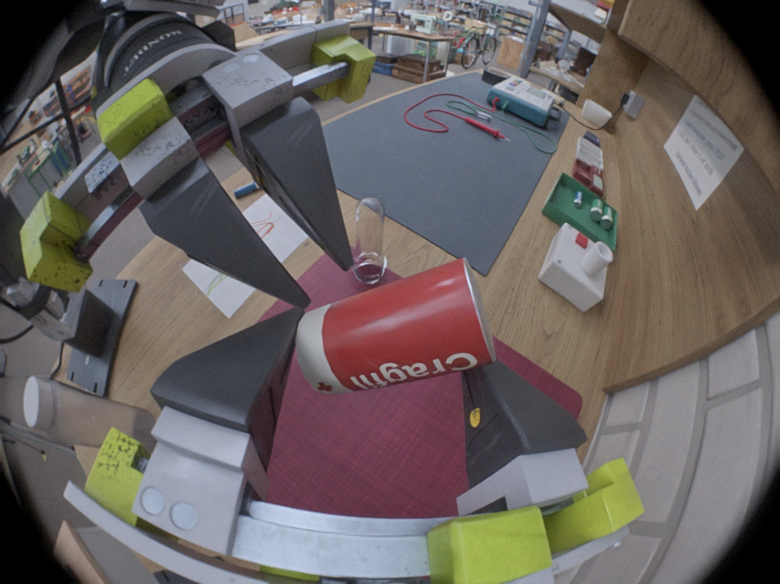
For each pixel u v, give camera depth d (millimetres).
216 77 58
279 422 235
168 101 58
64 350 218
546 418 66
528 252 367
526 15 6280
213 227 68
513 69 4461
